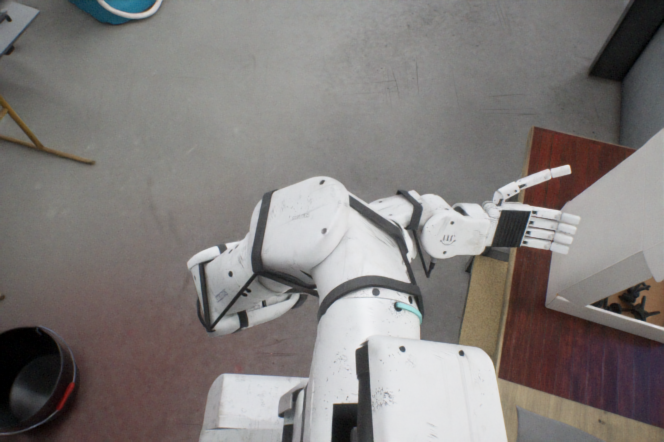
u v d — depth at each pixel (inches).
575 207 43.18
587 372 40.00
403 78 101.91
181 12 111.77
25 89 100.21
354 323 17.51
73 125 95.65
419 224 31.17
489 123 96.10
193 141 93.80
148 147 93.08
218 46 106.42
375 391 12.16
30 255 82.06
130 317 76.89
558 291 40.49
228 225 84.92
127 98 99.08
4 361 69.55
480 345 67.82
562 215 33.83
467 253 31.89
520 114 97.23
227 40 107.33
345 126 95.66
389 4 113.26
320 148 93.05
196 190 88.40
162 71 102.75
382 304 17.80
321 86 100.77
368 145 93.42
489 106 98.23
